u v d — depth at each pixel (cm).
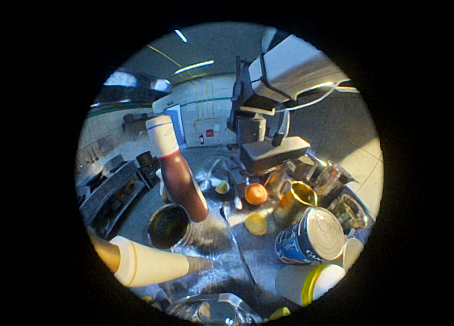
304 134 38.5
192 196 12.5
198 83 177.0
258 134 13.8
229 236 15.9
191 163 223.1
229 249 13.4
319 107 20.6
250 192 21.8
